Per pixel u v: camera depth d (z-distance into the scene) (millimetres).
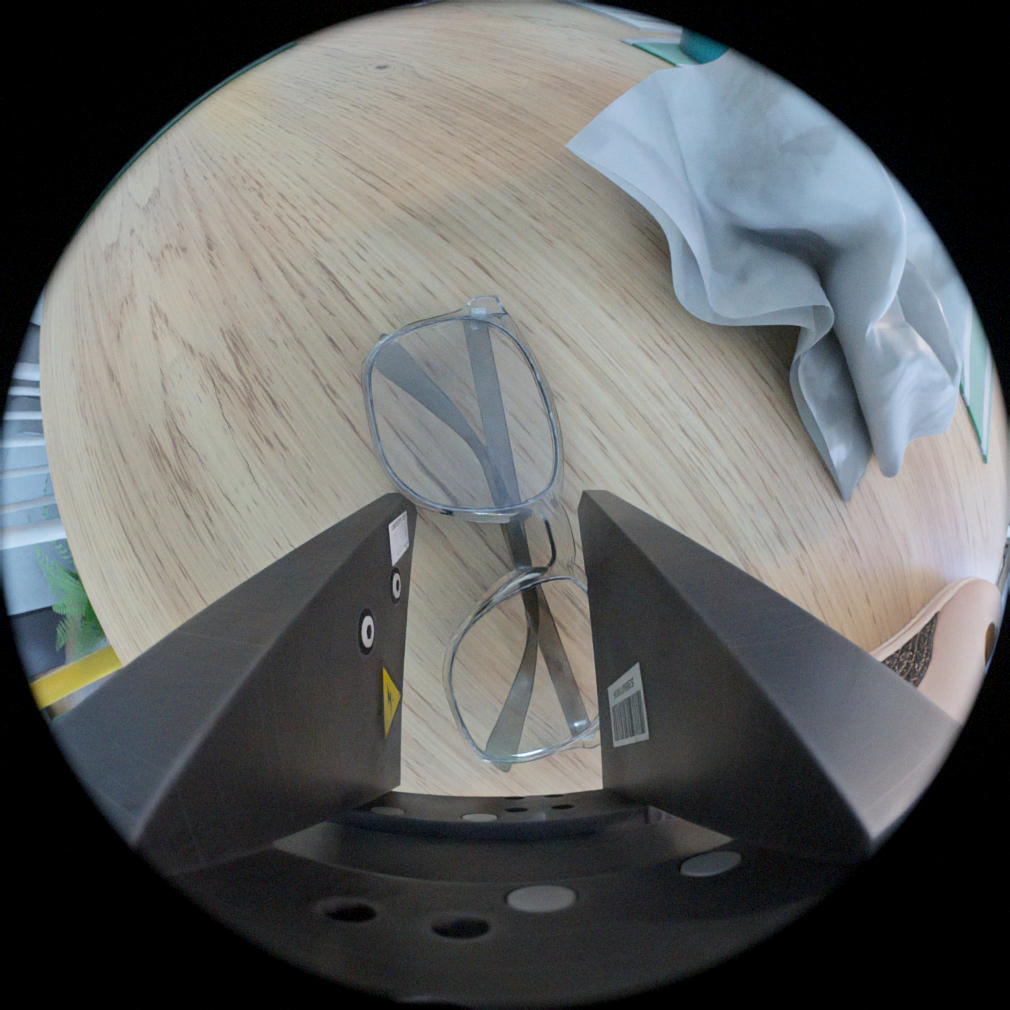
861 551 112
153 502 111
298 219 110
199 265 110
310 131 109
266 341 110
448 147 110
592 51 108
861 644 112
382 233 110
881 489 112
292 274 110
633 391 111
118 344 110
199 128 107
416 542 111
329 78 108
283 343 110
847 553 112
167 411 110
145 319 110
